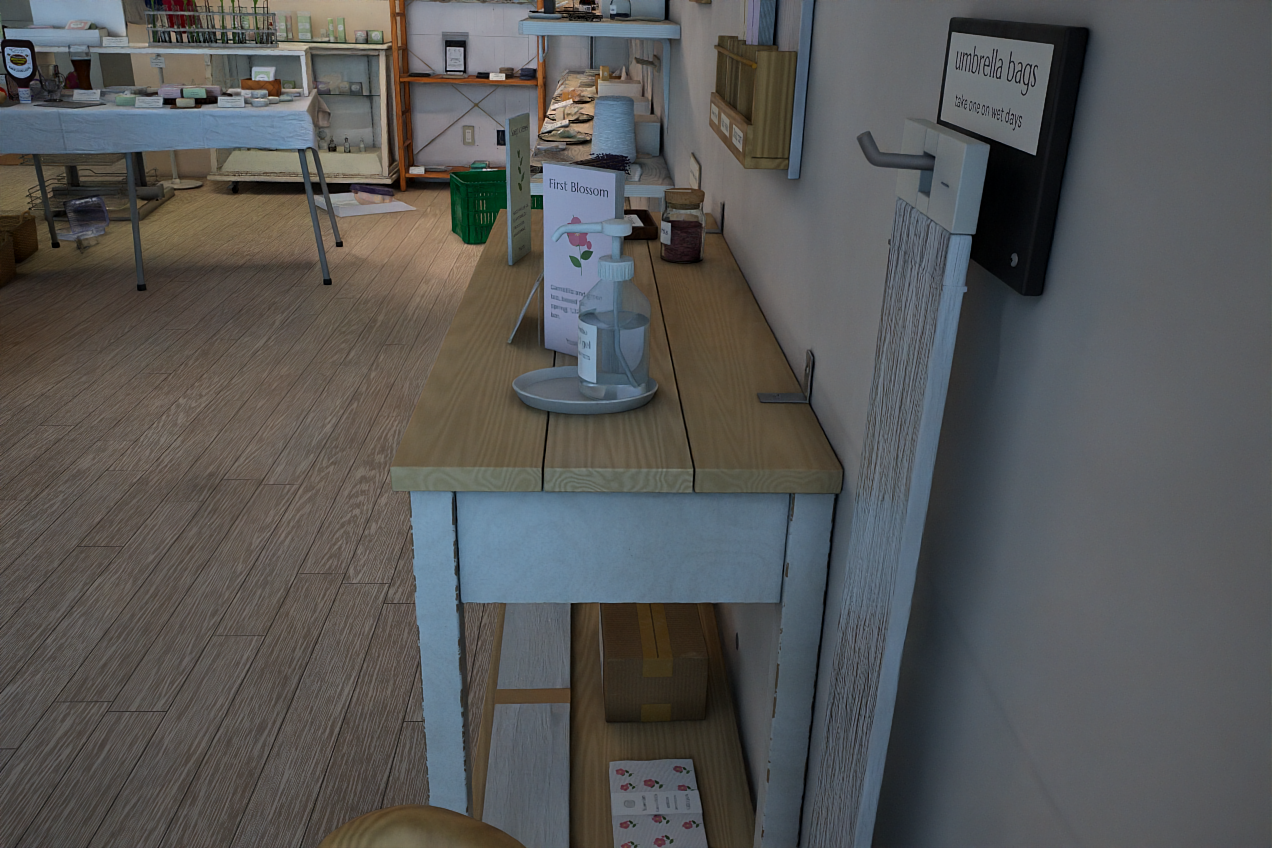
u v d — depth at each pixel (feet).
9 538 7.917
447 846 1.154
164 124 13.477
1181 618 1.302
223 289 14.374
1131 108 1.434
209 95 14.383
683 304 4.573
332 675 6.464
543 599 3.227
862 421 2.841
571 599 3.231
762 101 3.610
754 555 3.198
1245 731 1.174
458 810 3.497
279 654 6.650
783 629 3.274
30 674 6.393
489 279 4.874
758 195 4.662
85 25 14.865
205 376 11.232
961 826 2.062
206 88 14.342
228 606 7.141
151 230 17.571
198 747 5.828
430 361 11.869
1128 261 1.439
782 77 3.582
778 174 4.163
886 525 2.093
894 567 2.032
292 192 21.027
